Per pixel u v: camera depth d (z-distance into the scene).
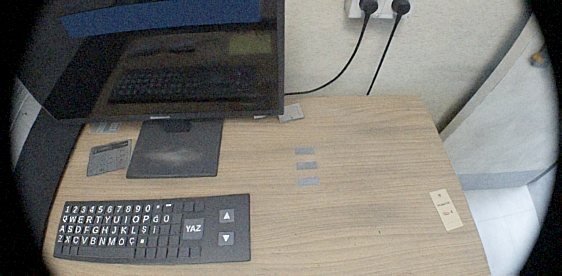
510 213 1.231
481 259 0.438
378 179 0.546
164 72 0.403
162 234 0.456
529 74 0.562
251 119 0.643
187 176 0.537
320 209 0.507
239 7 0.316
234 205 0.495
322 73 0.712
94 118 0.495
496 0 0.515
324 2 0.532
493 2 0.521
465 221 0.486
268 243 0.468
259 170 0.558
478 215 1.237
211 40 0.358
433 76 0.739
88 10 0.296
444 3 0.533
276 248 0.463
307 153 0.584
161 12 0.313
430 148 0.593
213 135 0.597
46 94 0.418
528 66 0.540
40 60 0.350
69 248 0.425
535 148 0.909
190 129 0.607
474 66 0.705
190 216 0.481
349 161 0.573
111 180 0.538
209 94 0.454
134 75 0.403
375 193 0.527
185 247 0.442
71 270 0.417
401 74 0.728
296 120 0.642
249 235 0.464
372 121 0.641
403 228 0.482
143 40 0.348
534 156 0.974
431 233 0.475
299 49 0.637
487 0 0.518
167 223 0.471
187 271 0.435
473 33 0.603
